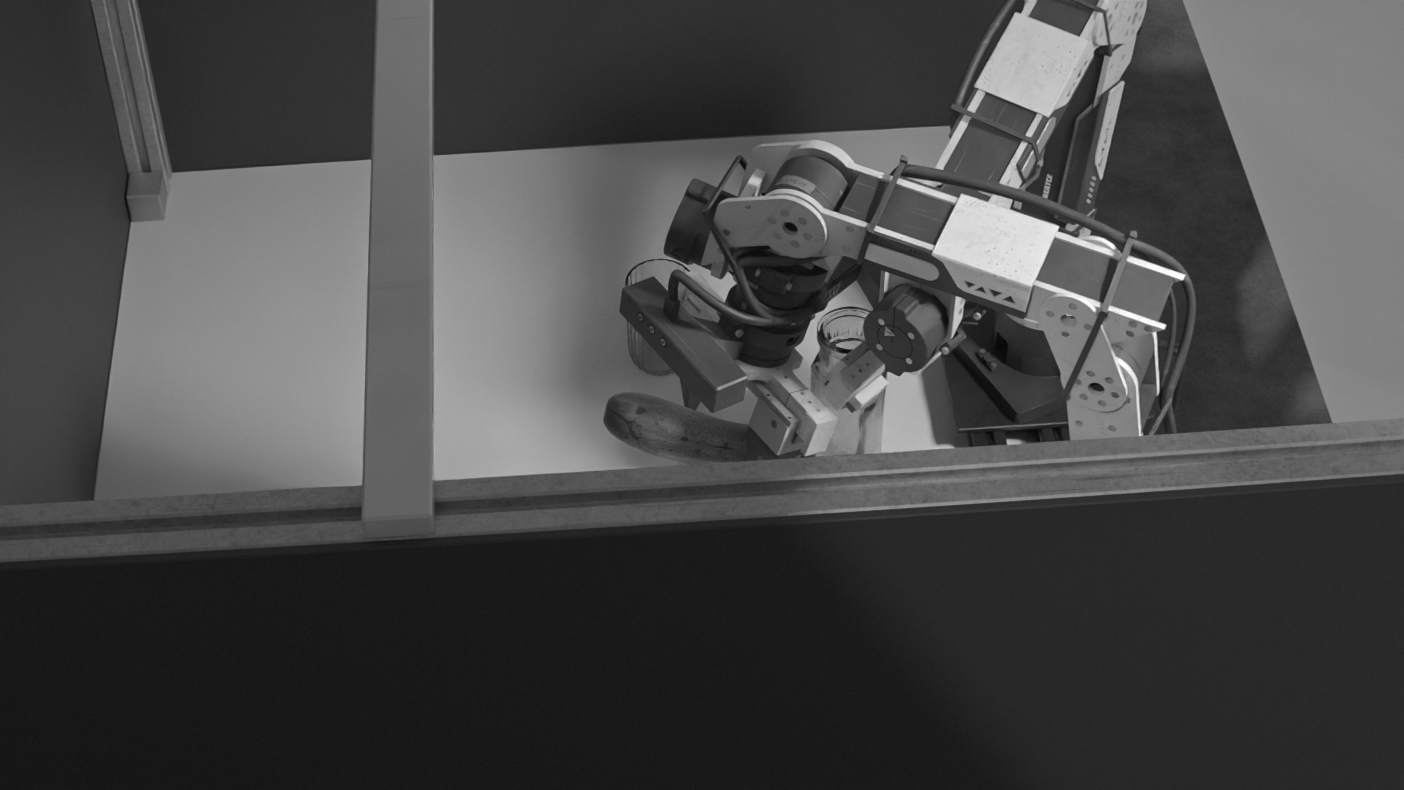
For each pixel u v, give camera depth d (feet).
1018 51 6.286
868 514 3.937
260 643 4.087
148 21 7.862
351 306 7.810
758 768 4.427
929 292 6.268
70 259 7.129
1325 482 3.945
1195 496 3.938
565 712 4.271
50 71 6.977
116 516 3.993
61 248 7.007
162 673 4.135
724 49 8.075
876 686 4.264
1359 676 4.334
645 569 3.995
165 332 7.756
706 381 5.608
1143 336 5.494
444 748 4.332
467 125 8.257
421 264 4.332
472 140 8.306
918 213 5.500
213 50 7.964
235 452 7.363
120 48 7.810
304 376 7.588
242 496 4.016
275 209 8.169
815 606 4.090
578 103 8.212
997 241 5.433
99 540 3.956
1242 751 4.484
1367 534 4.036
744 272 5.660
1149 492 3.946
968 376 7.313
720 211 5.585
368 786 4.407
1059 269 5.397
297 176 8.289
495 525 3.950
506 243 8.000
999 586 4.078
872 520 3.935
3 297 6.236
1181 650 4.240
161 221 8.149
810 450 5.802
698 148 8.315
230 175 8.308
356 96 8.139
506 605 4.045
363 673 4.161
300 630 4.067
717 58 8.101
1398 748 4.515
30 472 6.429
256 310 7.814
